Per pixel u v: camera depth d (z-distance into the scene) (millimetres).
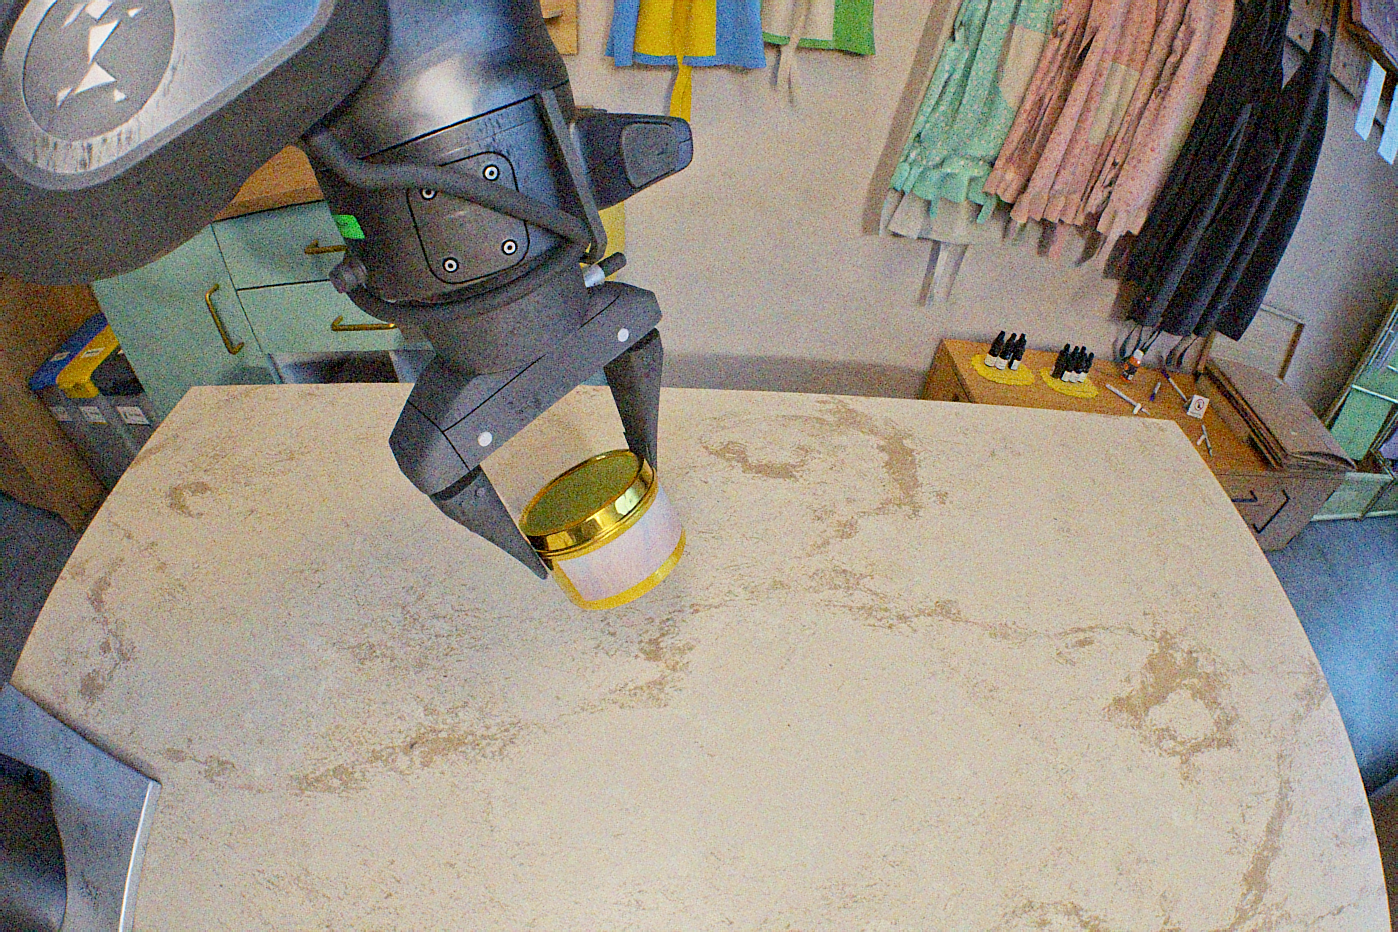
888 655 349
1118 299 1197
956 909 225
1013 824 260
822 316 1288
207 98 60
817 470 473
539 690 319
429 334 178
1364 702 844
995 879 236
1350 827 183
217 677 282
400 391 522
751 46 792
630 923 222
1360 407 1219
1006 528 434
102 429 987
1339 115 664
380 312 153
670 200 1090
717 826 266
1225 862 208
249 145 77
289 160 760
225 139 69
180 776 222
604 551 254
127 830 170
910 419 531
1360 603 1123
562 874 239
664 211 1108
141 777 201
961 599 382
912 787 283
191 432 458
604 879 239
